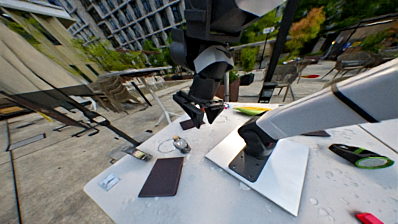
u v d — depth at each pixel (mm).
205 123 453
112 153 1148
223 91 1537
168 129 448
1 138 2078
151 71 1128
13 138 2006
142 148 355
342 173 209
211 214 176
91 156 1246
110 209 201
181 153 312
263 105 553
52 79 556
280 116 130
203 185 221
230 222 165
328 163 230
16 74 468
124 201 211
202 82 171
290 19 732
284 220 159
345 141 278
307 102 106
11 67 453
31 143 1731
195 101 191
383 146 251
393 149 243
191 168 261
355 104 82
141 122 1951
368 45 3981
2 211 794
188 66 183
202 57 143
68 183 947
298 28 3517
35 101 573
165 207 193
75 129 2033
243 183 214
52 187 929
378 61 2830
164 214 184
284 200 170
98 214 700
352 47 6345
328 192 184
